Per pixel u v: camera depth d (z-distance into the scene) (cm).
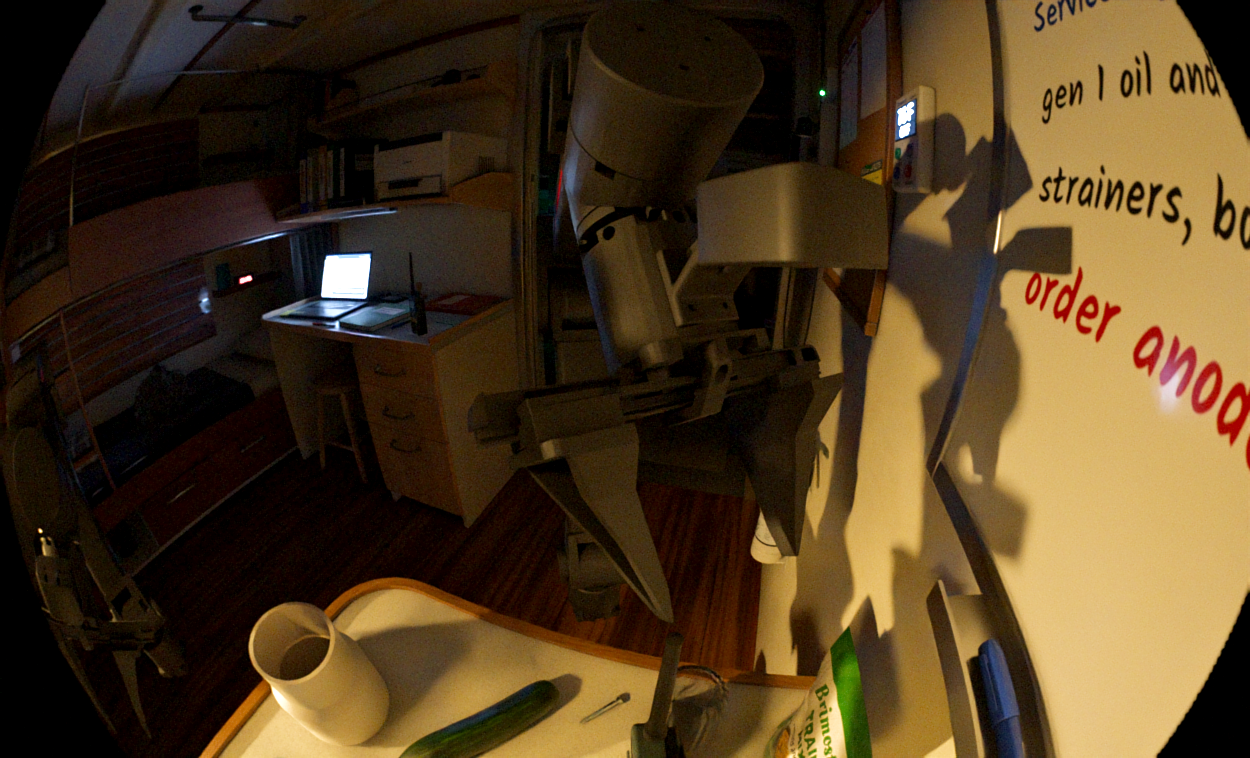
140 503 81.9
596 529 16.4
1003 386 22.7
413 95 130.3
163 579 82.3
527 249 168.3
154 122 92.9
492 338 160.5
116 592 15.4
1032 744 8.4
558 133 19.5
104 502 62.5
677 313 15.7
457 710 32.6
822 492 76.8
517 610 122.4
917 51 37.1
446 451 139.4
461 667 37.8
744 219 10.9
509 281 173.2
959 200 32.1
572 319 42.1
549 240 42.6
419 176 124.8
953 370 32.9
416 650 38.5
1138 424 9.8
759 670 90.6
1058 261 16.7
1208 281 5.2
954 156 32.2
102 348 90.4
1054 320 17.3
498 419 14.0
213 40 66.7
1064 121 13.9
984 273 25.5
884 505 44.6
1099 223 12.6
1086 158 12.7
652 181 15.1
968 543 22.6
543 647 42.1
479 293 178.6
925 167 37.6
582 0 121.3
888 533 41.3
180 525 101.7
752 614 124.4
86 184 59.0
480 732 28.3
